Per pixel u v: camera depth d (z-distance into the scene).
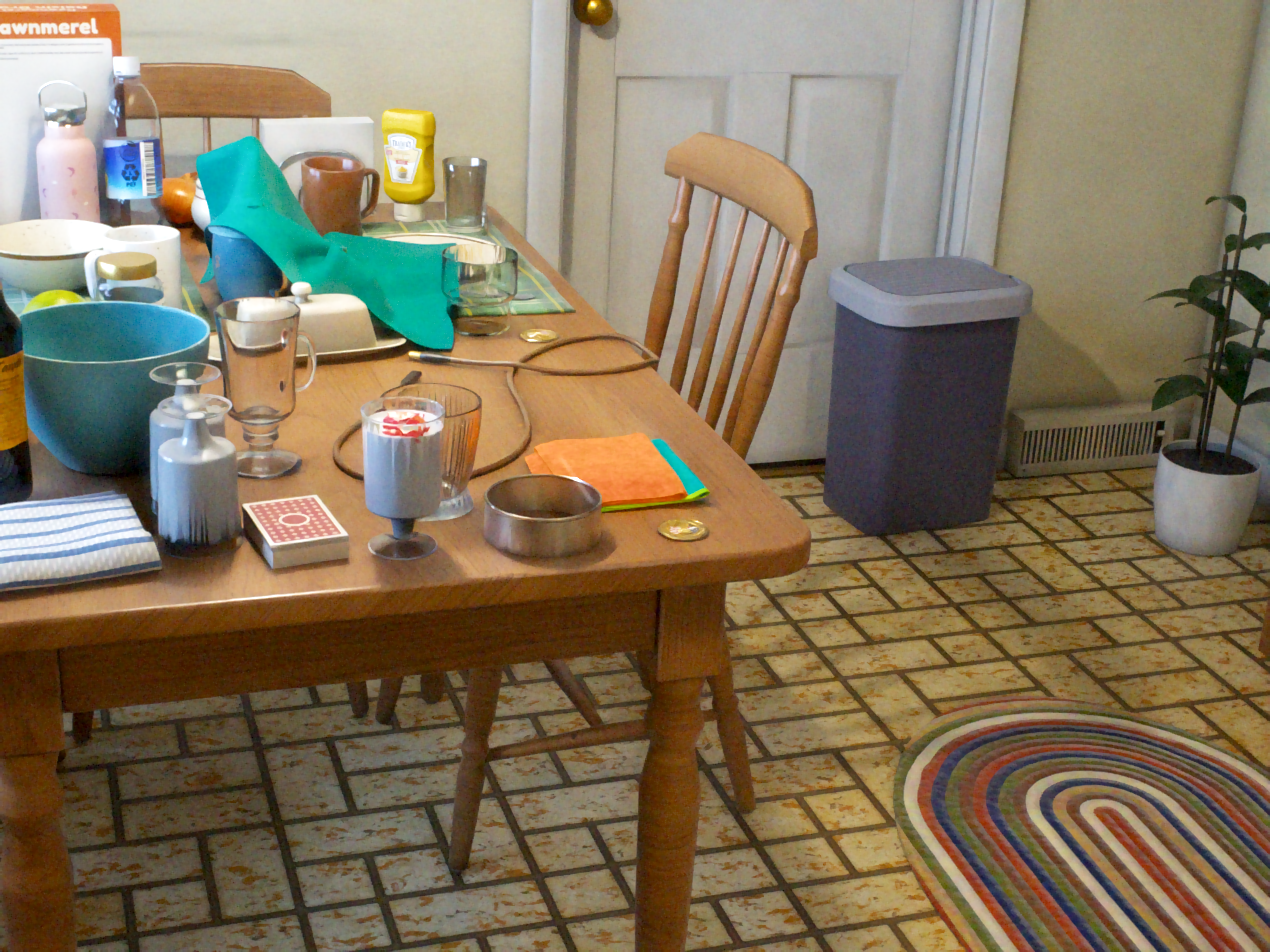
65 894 1.568
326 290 2.030
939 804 2.606
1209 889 2.446
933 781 2.663
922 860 2.475
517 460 1.733
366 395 1.875
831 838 2.526
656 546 1.568
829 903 2.386
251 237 1.995
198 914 2.295
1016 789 2.654
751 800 2.559
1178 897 2.425
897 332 3.323
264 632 1.531
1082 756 2.750
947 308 3.320
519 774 2.637
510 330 2.096
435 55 3.158
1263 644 3.105
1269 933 2.362
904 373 3.357
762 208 2.408
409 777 2.614
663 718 1.697
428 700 2.804
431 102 3.186
